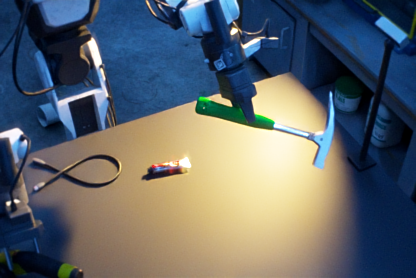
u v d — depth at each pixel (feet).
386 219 4.824
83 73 5.532
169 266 4.494
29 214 3.696
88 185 5.097
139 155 5.370
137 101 10.017
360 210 4.899
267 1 9.431
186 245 4.642
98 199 4.982
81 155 5.365
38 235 4.070
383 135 8.368
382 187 5.088
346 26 8.054
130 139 5.523
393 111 8.108
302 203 4.961
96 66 5.573
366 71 7.443
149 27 11.692
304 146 5.464
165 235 4.713
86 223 4.791
